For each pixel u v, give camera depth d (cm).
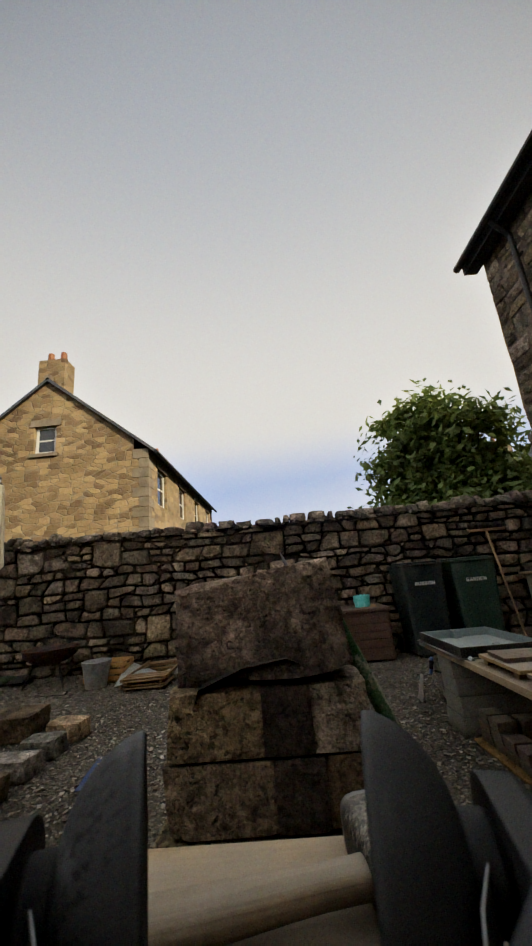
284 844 32.3
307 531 502.7
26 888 5.3
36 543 524.2
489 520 494.3
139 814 5.1
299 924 24.8
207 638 83.2
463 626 413.7
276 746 73.2
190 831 70.8
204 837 70.4
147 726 273.6
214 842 70.6
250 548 498.7
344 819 29.4
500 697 217.8
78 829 5.2
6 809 182.1
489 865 5.2
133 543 509.3
